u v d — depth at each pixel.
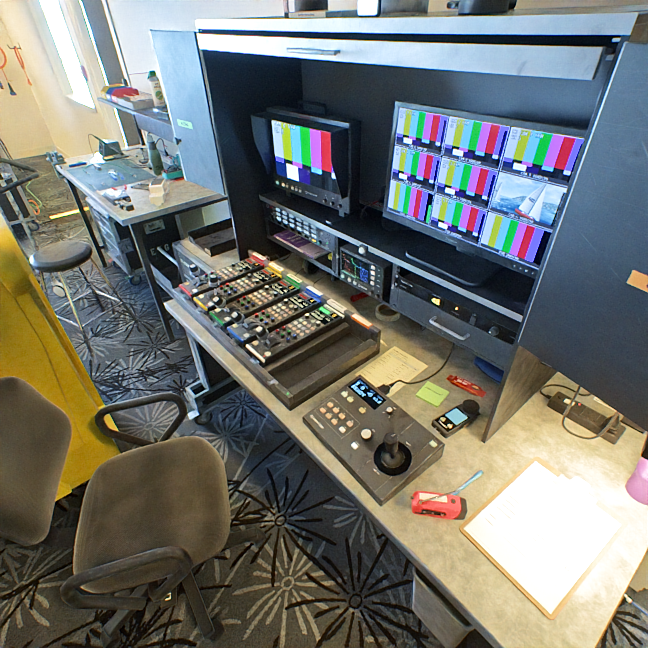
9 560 1.670
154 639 1.444
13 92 5.925
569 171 0.908
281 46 1.079
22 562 1.662
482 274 1.193
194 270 1.629
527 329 0.872
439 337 1.520
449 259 1.269
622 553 0.917
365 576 1.577
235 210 1.756
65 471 1.657
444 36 0.925
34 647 1.441
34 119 6.280
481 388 1.294
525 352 0.988
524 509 0.994
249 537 1.606
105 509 1.285
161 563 1.164
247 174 1.716
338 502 1.812
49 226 4.298
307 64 1.624
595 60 0.602
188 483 1.345
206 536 1.221
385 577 1.572
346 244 1.568
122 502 1.301
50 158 2.925
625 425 1.186
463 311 1.205
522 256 1.059
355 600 1.515
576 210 0.702
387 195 1.346
